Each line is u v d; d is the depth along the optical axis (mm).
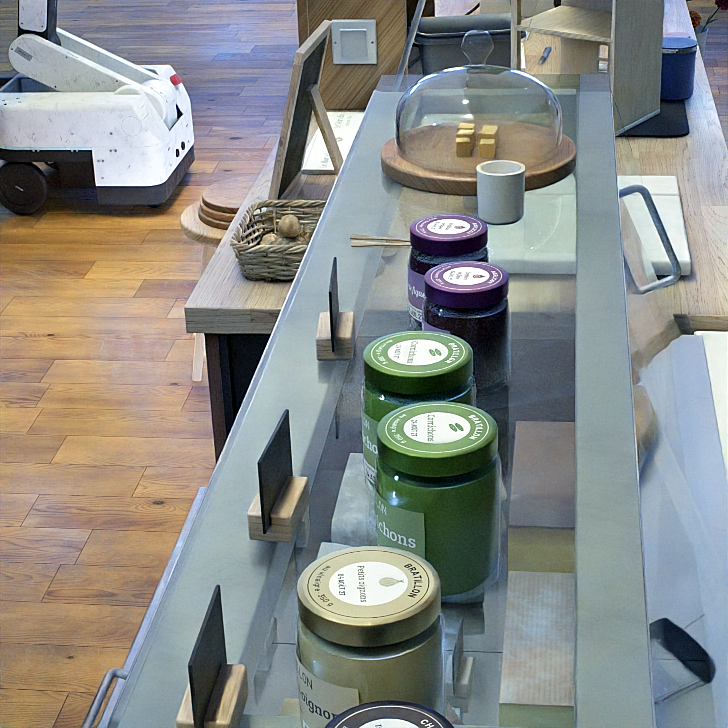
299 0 2864
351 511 1932
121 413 3876
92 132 5042
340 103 2938
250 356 2179
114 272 4723
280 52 7049
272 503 966
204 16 7757
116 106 5003
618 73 2669
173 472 3597
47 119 5043
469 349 984
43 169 5653
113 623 3060
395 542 893
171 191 5220
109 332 4323
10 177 5166
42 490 3544
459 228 1217
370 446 991
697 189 2469
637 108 2756
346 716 682
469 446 870
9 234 5057
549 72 3125
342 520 1916
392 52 2884
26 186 5173
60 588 3179
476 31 2874
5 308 4505
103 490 3534
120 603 3122
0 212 5252
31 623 3070
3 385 4045
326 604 736
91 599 3139
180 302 4495
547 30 2704
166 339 4267
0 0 8294
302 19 2878
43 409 3912
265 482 947
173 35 7422
